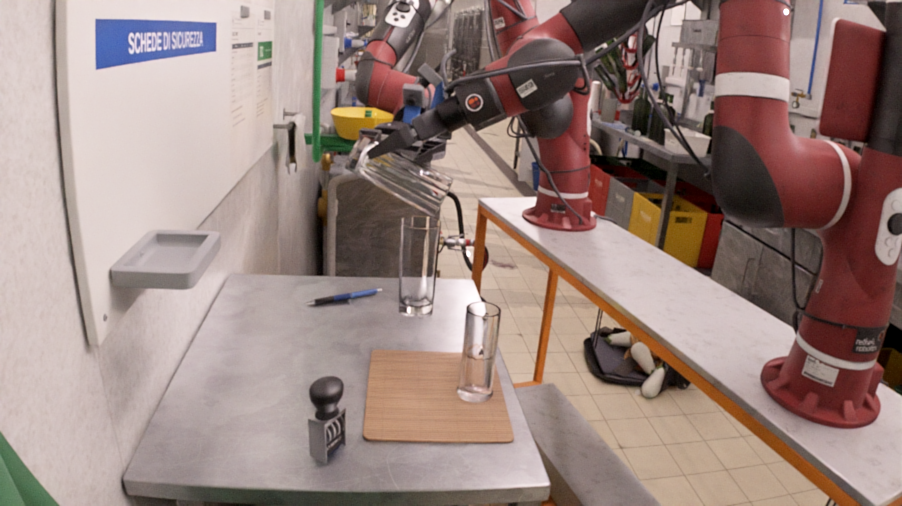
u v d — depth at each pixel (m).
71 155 0.426
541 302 3.267
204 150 0.822
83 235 0.452
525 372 2.557
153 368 0.664
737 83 0.735
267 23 1.228
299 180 2.100
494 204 1.733
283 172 1.707
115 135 0.508
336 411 0.604
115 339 0.553
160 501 0.658
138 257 0.555
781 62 0.715
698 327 1.046
